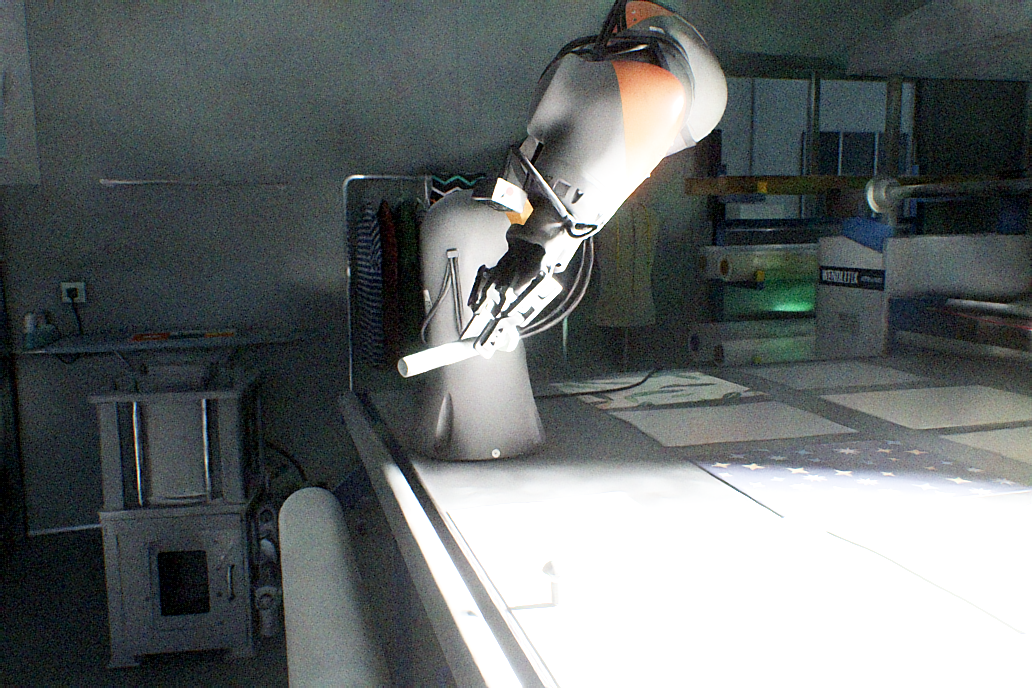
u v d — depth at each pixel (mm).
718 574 950
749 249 4366
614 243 4043
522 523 1116
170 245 3782
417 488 4246
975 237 2520
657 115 922
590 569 967
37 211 3617
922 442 1504
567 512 1156
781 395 1913
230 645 2686
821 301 2729
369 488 2101
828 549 1023
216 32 3732
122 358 3541
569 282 4347
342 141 3940
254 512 2820
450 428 1441
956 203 4982
